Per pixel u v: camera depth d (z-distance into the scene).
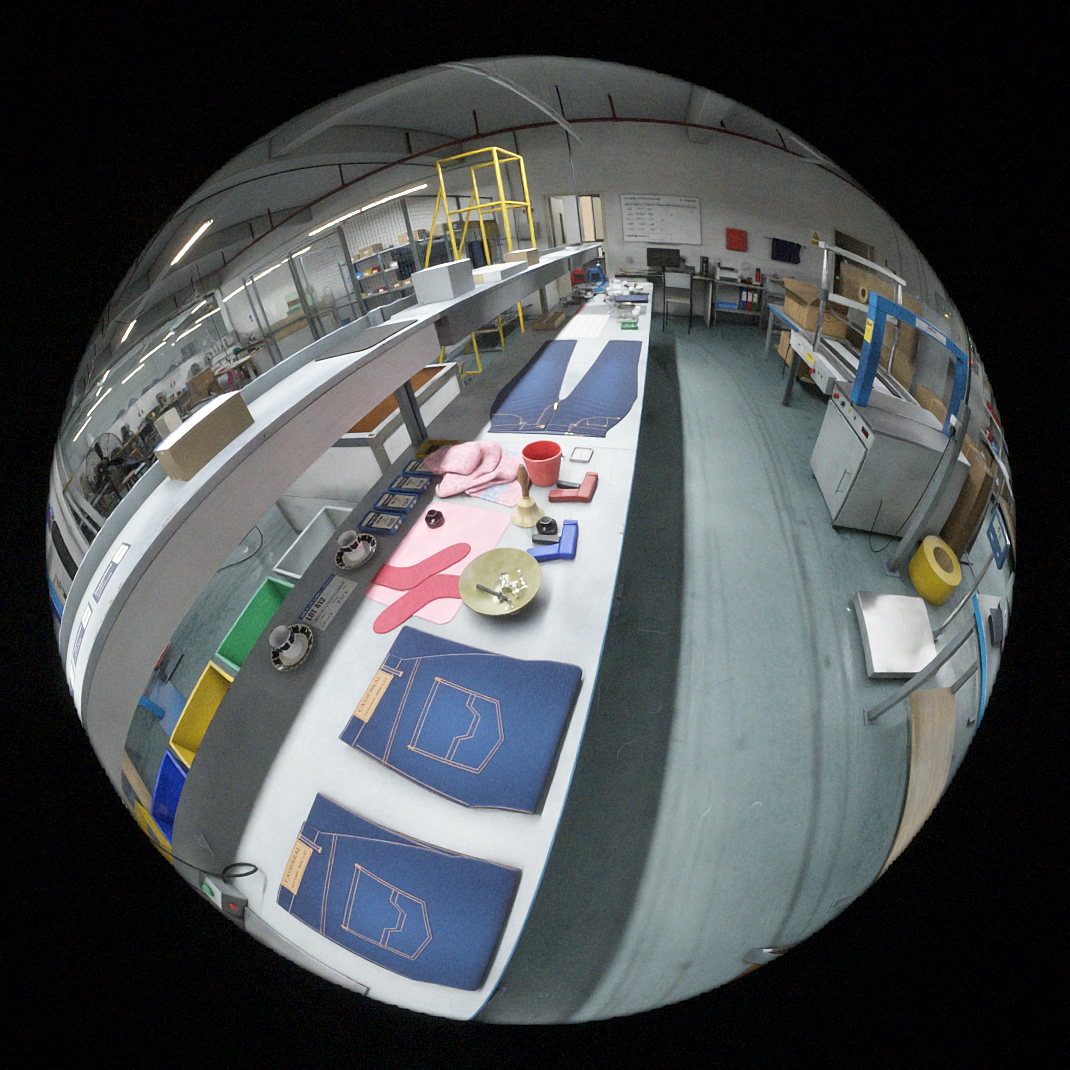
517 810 0.451
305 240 3.036
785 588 1.536
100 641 0.232
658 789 1.069
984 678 0.312
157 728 1.282
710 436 2.484
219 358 7.062
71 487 0.861
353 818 0.456
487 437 1.237
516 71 1.165
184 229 1.610
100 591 0.283
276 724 0.598
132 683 0.282
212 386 5.739
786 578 1.573
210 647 1.708
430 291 1.048
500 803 0.460
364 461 1.399
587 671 0.627
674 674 1.363
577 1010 0.413
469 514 0.961
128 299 1.858
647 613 1.579
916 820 0.411
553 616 0.717
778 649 1.339
